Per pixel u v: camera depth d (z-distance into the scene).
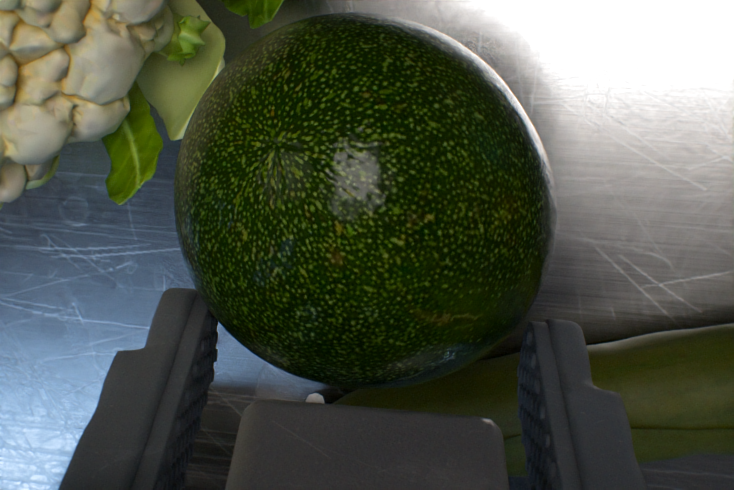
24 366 0.375
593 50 0.325
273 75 0.192
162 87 0.311
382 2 0.332
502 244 0.197
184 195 0.203
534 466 0.211
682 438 0.304
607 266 0.335
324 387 0.358
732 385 0.297
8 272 0.370
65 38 0.254
